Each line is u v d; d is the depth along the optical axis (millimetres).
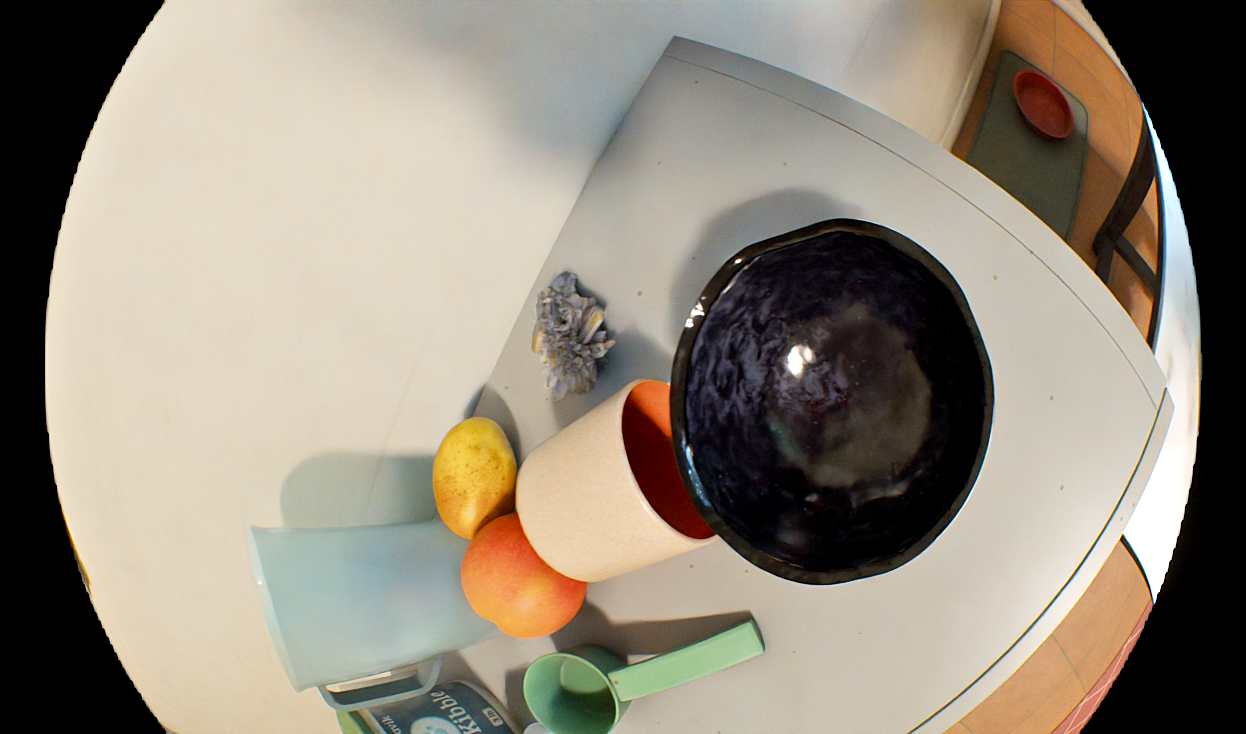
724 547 249
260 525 311
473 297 343
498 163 289
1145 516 153
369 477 375
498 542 269
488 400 381
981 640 150
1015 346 159
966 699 146
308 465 321
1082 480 127
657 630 272
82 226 78
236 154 167
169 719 227
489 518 311
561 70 271
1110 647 334
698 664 231
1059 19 426
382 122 221
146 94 86
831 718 195
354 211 244
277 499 313
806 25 361
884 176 201
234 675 367
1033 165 655
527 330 354
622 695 243
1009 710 553
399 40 194
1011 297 160
